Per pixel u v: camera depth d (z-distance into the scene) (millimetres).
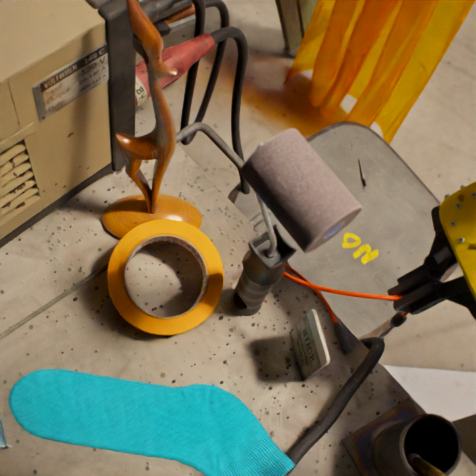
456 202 506
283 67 1918
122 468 592
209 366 641
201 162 1759
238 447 612
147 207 656
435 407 1579
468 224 496
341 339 661
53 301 630
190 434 611
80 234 673
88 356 627
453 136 1914
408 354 1635
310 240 422
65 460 587
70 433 595
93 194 692
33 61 453
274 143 430
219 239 693
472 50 2063
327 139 1117
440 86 1981
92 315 643
